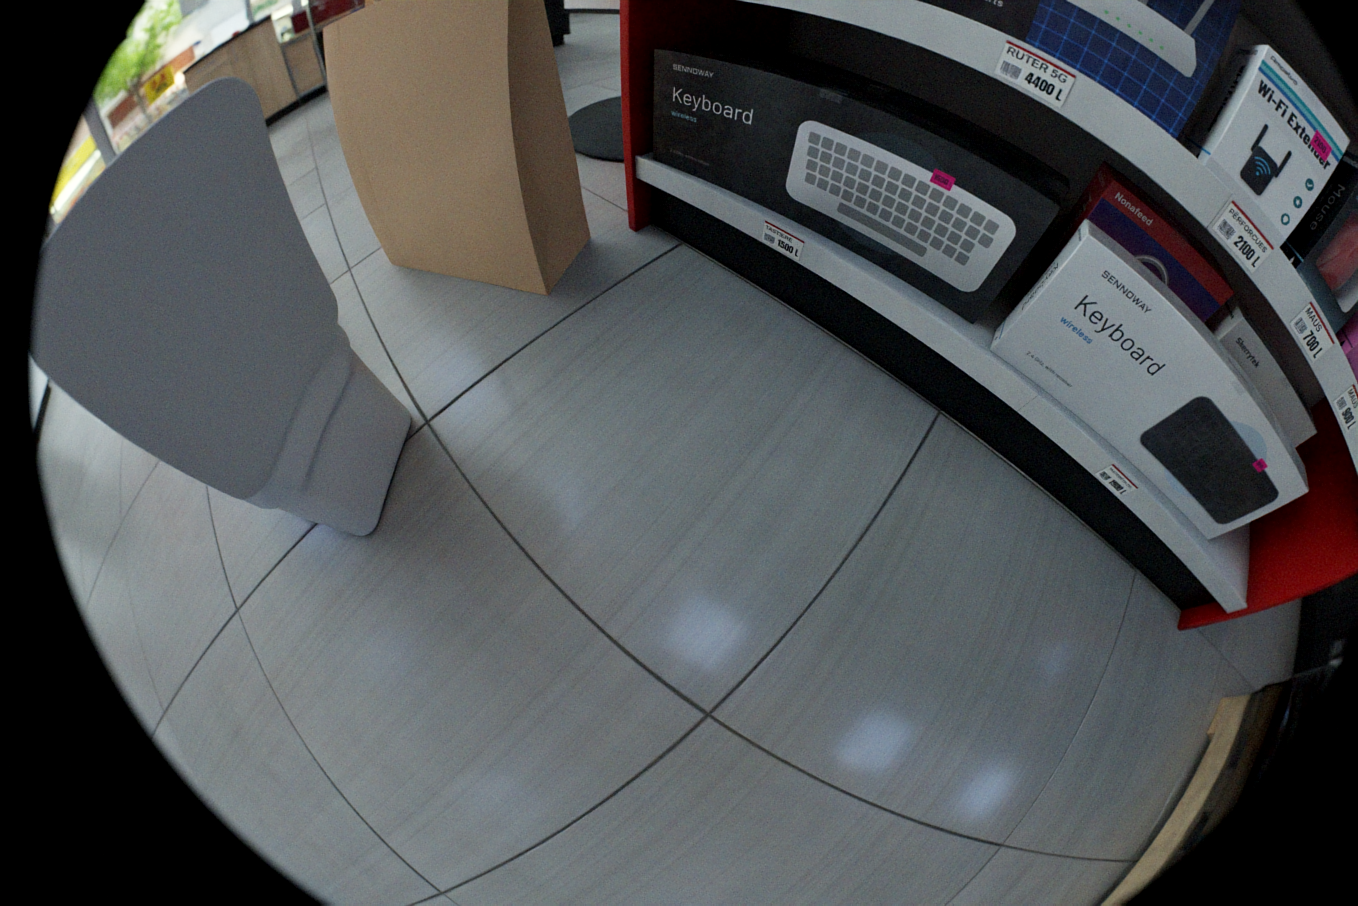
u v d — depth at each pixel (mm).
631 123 470
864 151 340
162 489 230
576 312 530
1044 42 165
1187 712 179
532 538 363
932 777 230
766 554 379
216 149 79
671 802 219
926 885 126
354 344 464
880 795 223
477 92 307
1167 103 126
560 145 452
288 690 179
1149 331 231
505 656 288
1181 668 238
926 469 444
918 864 152
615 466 418
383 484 346
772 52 402
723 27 443
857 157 350
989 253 327
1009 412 413
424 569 321
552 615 321
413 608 294
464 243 483
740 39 482
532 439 424
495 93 308
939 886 121
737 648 322
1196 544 239
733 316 548
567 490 397
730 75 358
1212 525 234
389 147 368
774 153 404
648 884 147
